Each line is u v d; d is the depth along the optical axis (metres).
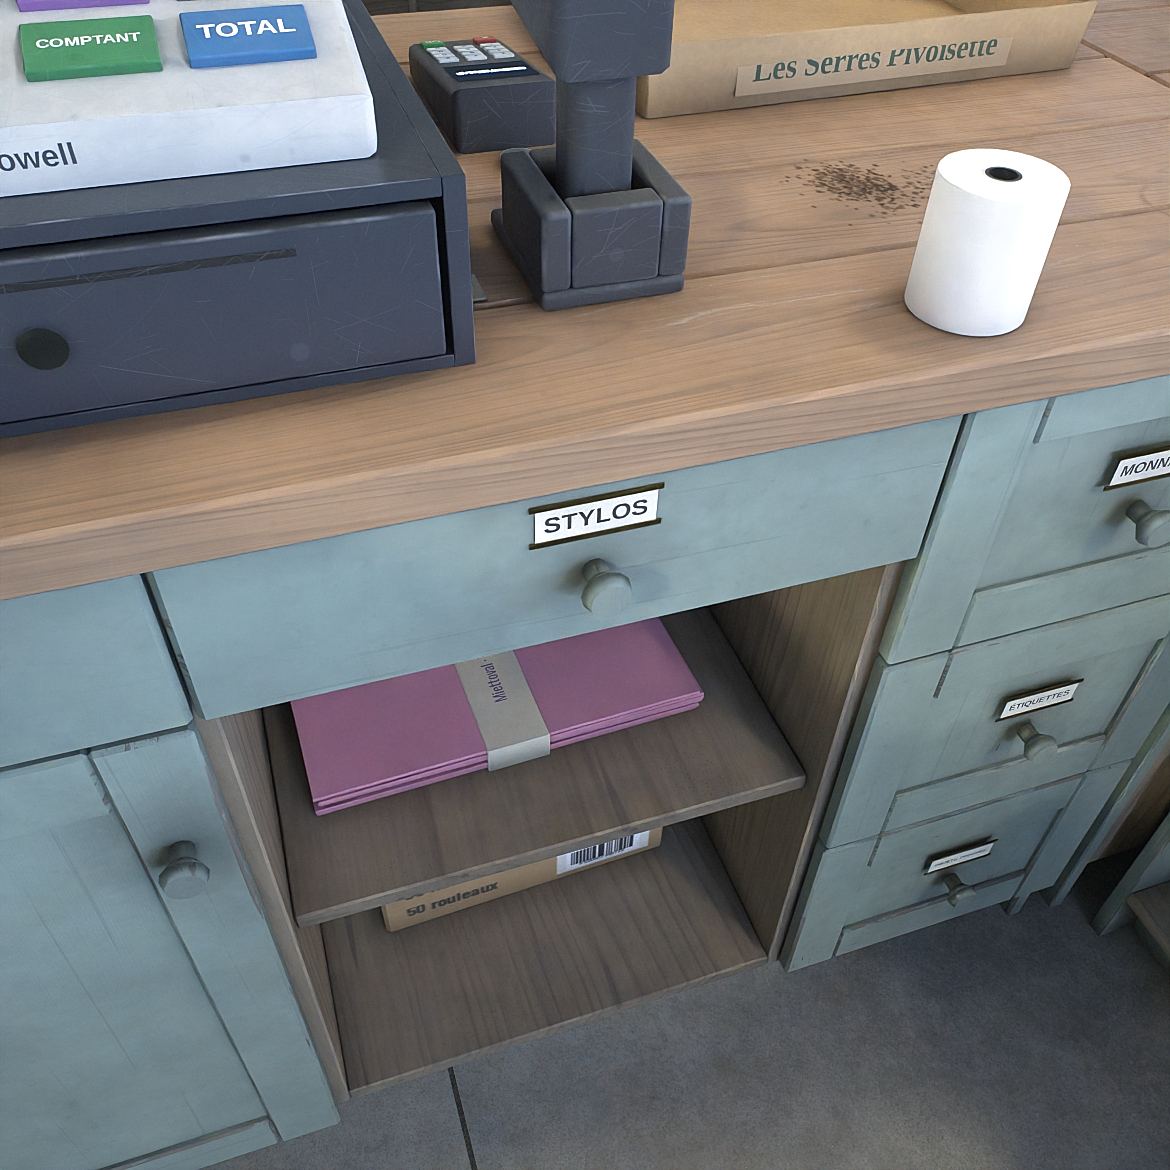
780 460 0.636
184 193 0.484
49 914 0.712
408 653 0.644
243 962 0.816
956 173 0.580
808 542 0.696
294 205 0.491
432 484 0.525
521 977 1.175
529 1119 1.171
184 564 0.509
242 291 0.504
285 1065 0.952
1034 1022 1.263
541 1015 1.145
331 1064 1.027
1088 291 0.655
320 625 0.605
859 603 0.828
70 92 0.473
